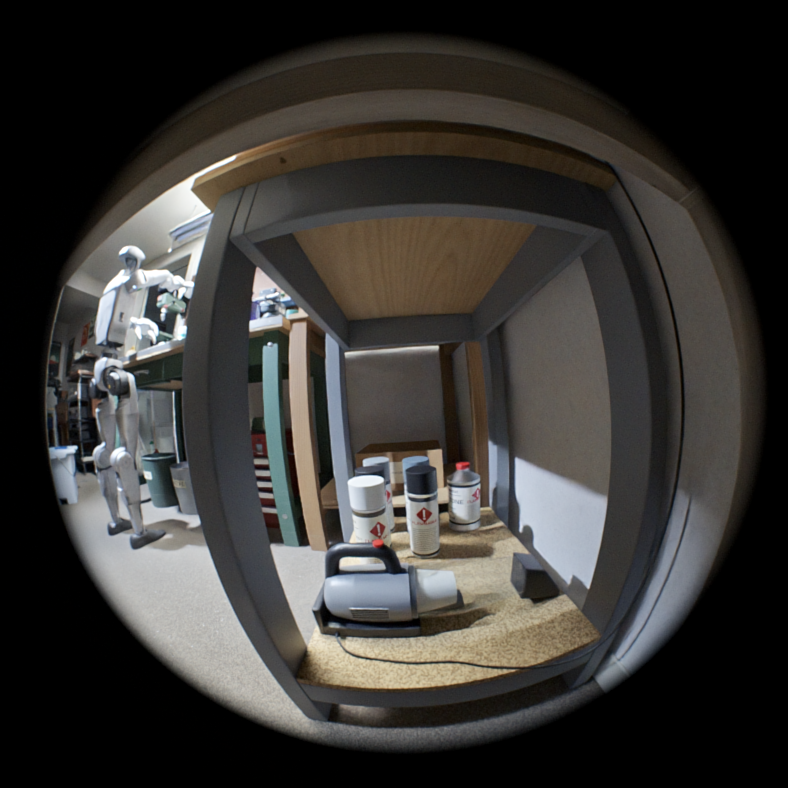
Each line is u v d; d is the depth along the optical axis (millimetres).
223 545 158
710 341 114
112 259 1097
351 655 202
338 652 206
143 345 2257
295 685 145
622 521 189
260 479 916
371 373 1403
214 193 172
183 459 1309
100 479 484
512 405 650
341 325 606
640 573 155
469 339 696
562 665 148
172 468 876
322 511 782
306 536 857
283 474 780
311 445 773
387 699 146
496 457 635
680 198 67
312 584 556
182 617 279
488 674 154
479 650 198
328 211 176
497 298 498
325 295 466
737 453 81
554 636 185
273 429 789
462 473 589
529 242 325
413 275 465
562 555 371
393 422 1389
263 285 1410
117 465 488
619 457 210
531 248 324
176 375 836
